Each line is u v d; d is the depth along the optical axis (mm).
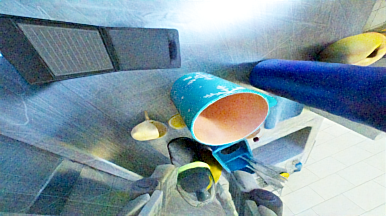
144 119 244
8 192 87
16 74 125
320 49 262
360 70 128
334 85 135
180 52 189
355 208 656
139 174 193
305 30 226
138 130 203
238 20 185
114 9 142
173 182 75
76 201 118
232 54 214
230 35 194
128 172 178
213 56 207
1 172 90
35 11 127
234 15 179
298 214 701
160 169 78
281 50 237
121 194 165
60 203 105
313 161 889
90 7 136
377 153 815
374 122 117
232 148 258
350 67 136
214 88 132
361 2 223
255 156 711
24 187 95
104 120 201
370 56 220
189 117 131
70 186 119
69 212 109
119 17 147
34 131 108
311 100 158
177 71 205
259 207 50
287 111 359
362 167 781
